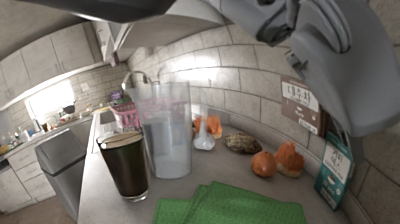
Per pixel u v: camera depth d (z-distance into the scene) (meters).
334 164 0.114
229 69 0.337
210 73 0.445
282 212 0.180
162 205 0.256
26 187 1.929
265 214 0.187
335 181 0.125
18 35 0.536
